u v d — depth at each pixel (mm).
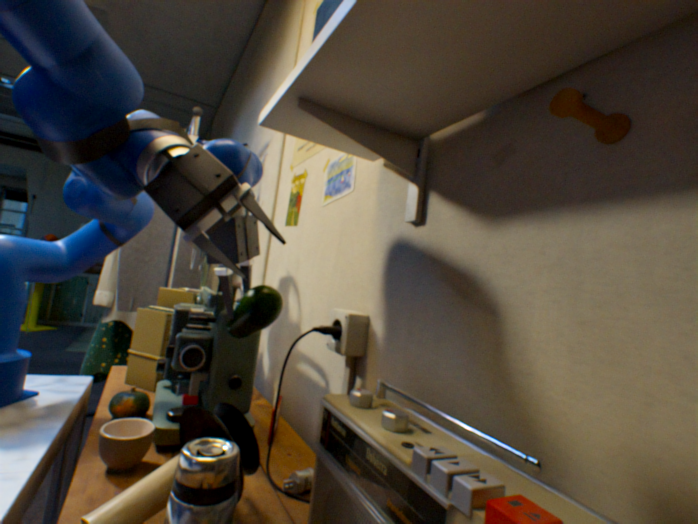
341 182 790
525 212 386
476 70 370
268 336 1064
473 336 420
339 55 374
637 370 280
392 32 332
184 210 408
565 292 337
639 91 309
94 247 736
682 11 272
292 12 1414
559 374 330
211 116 3493
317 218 879
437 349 467
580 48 322
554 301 344
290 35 1385
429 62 367
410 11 306
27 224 5914
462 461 262
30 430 546
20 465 454
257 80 1831
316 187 915
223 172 422
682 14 275
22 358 645
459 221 468
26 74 365
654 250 282
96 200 604
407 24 320
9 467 447
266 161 1410
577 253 333
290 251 1011
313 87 440
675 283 268
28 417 588
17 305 644
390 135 528
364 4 305
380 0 298
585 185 336
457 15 303
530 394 351
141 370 914
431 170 532
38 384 743
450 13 302
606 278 309
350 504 341
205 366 688
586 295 321
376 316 598
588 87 348
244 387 687
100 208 616
